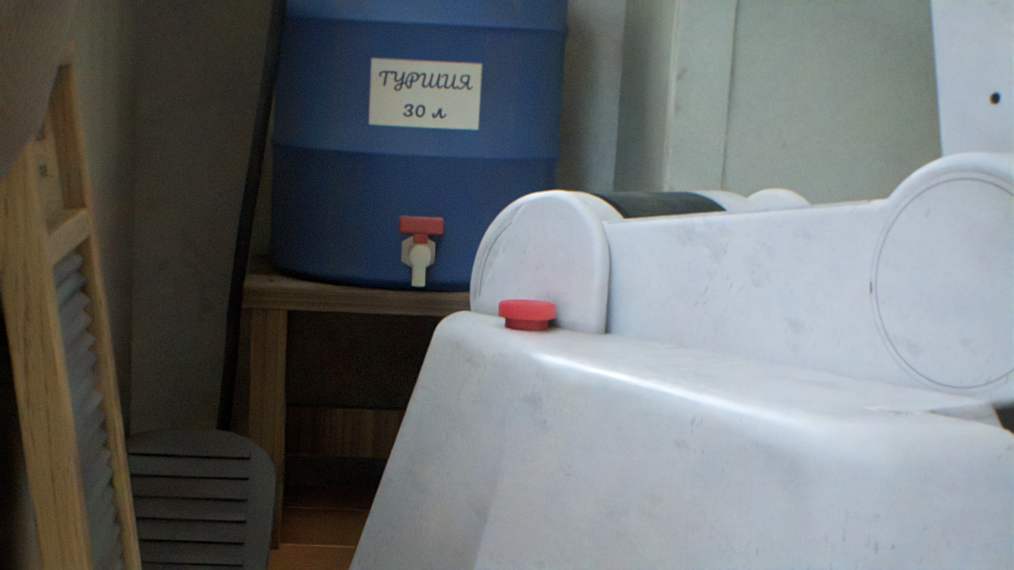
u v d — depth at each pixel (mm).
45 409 1395
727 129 2300
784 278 1380
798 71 2289
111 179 2367
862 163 2316
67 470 1406
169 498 2084
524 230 1514
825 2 2273
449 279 2361
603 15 2656
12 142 938
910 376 1317
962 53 1300
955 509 1164
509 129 2351
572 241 1480
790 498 1178
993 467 1167
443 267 2356
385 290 2363
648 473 1279
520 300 1493
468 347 1485
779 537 1186
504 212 1565
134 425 2751
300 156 2382
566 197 1481
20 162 1356
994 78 1286
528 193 2394
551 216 1492
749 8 2270
